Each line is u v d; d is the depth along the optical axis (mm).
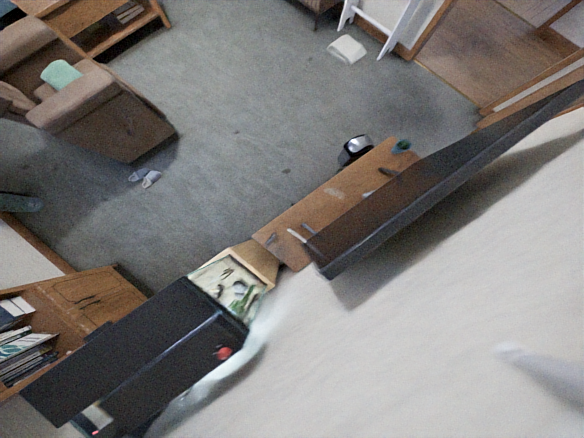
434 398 197
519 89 1348
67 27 1340
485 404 171
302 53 1667
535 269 248
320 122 1624
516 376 174
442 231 470
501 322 219
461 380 196
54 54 1114
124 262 1544
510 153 629
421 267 399
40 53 1080
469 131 1618
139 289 1529
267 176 1592
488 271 289
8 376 817
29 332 968
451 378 203
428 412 190
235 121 1625
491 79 1650
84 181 1590
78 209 1574
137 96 1300
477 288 276
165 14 1693
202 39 1677
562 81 1115
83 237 1558
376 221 426
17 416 820
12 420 805
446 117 1627
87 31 1549
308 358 371
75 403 431
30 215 1571
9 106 902
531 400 157
